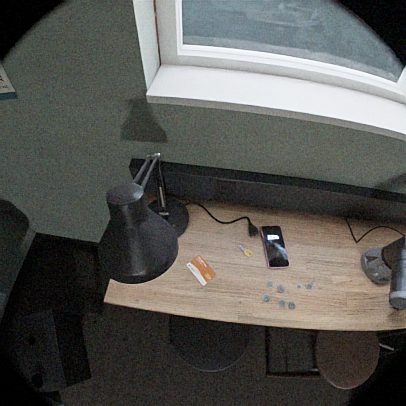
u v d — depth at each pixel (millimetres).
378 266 635
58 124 627
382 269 626
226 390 1255
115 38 403
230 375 1301
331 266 695
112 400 1196
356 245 734
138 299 631
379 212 736
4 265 1342
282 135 570
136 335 1408
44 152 753
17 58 435
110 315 1464
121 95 523
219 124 567
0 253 1303
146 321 1456
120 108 558
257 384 1274
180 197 816
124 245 302
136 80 484
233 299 639
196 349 802
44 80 495
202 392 1247
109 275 321
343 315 616
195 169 707
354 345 805
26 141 708
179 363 1331
